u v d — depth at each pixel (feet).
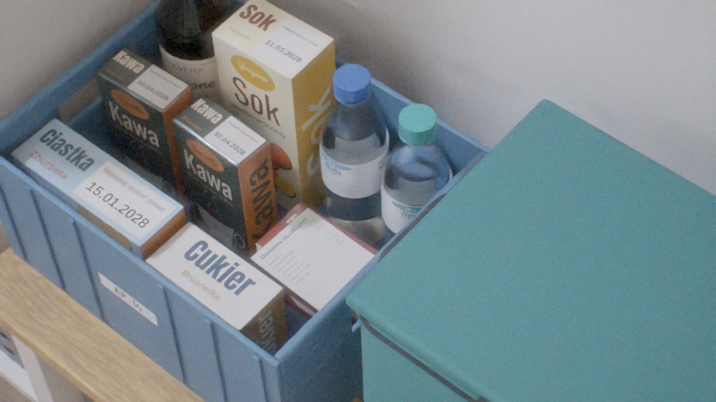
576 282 3.278
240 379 3.892
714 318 3.211
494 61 4.148
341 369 4.016
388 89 4.218
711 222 3.373
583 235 3.358
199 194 4.390
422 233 3.371
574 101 4.017
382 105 4.280
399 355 3.270
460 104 4.407
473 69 4.243
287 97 4.141
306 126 4.283
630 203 3.412
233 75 4.261
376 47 4.517
